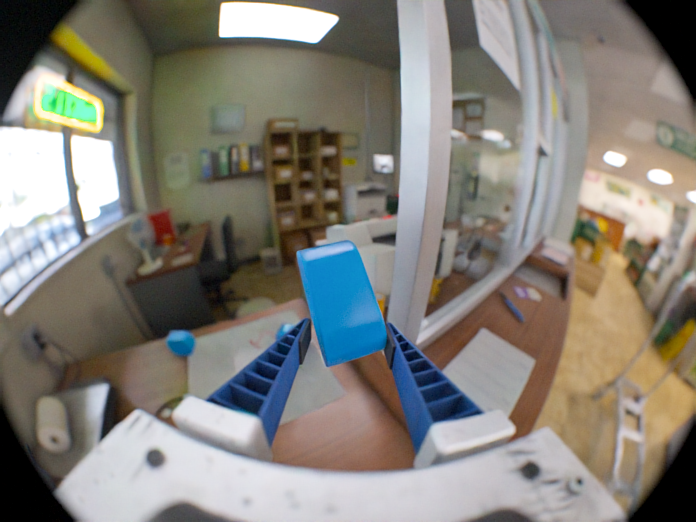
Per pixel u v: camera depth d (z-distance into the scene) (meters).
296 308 0.682
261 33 1.268
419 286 0.244
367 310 0.118
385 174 3.355
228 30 1.035
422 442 0.052
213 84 1.493
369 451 0.285
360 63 2.244
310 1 0.884
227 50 1.338
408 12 0.107
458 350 0.334
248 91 1.763
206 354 0.468
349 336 0.112
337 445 0.297
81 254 0.458
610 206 4.211
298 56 1.812
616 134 1.352
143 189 1.289
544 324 0.353
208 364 0.439
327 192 2.580
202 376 0.401
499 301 0.454
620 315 1.197
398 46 1.743
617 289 1.684
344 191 2.764
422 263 0.228
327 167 2.680
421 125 0.165
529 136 0.397
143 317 1.017
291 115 2.187
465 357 0.315
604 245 1.466
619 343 0.886
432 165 0.178
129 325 0.806
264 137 2.082
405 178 0.205
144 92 0.953
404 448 0.285
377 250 0.397
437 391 0.073
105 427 0.144
